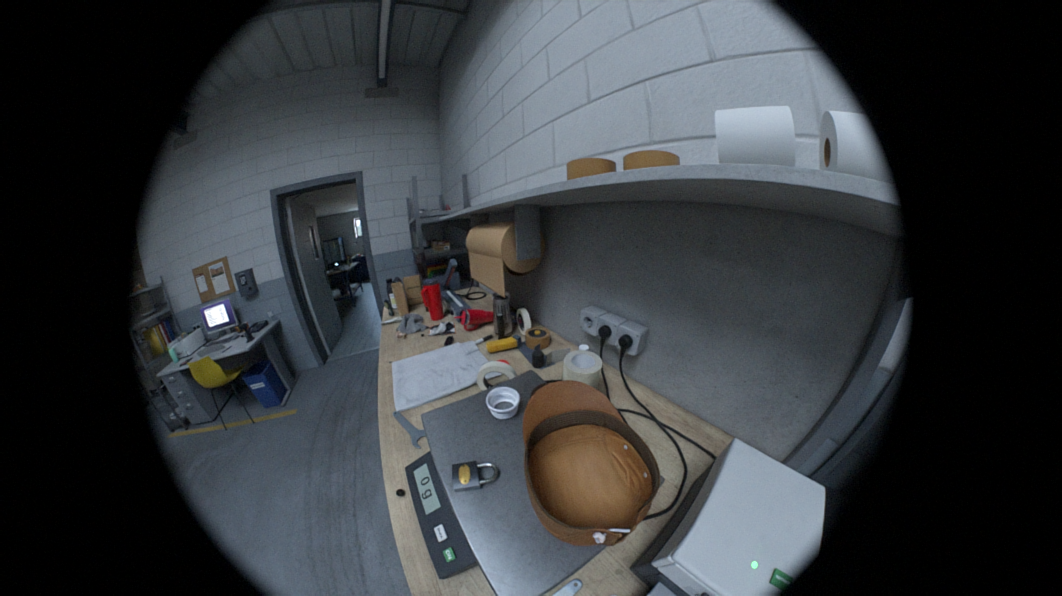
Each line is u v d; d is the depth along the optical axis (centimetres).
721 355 36.1
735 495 12.7
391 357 77.1
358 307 388.6
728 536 8.7
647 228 47.2
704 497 15.5
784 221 20.1
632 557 17.2
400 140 180.4
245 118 66.8
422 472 31.7
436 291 104.6
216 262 92.6
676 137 35.1
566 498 24.3
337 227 592.3
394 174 191.1
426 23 90.7
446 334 95.2
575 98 53.9
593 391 32.9
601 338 60.6
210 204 72.8
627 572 15.0
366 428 127.3
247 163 89.6
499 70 80.8
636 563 15.1
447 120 168.0
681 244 40.7
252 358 122.0
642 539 19.7
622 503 20.9
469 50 100.0
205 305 89.0
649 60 29.7
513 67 71.6
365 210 185.9
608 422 29.6
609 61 38.2
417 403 53.9
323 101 115.0
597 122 51.5
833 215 10.0
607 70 40.3
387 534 60.4
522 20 53.2
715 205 31.4
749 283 28.9
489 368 55.2
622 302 59.6
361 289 499.6
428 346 85.6
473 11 78.4
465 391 60.9
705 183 19.1
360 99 137.1
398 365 69.7
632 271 54.4
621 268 57.3
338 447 105.1
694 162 34.1
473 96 112.5
